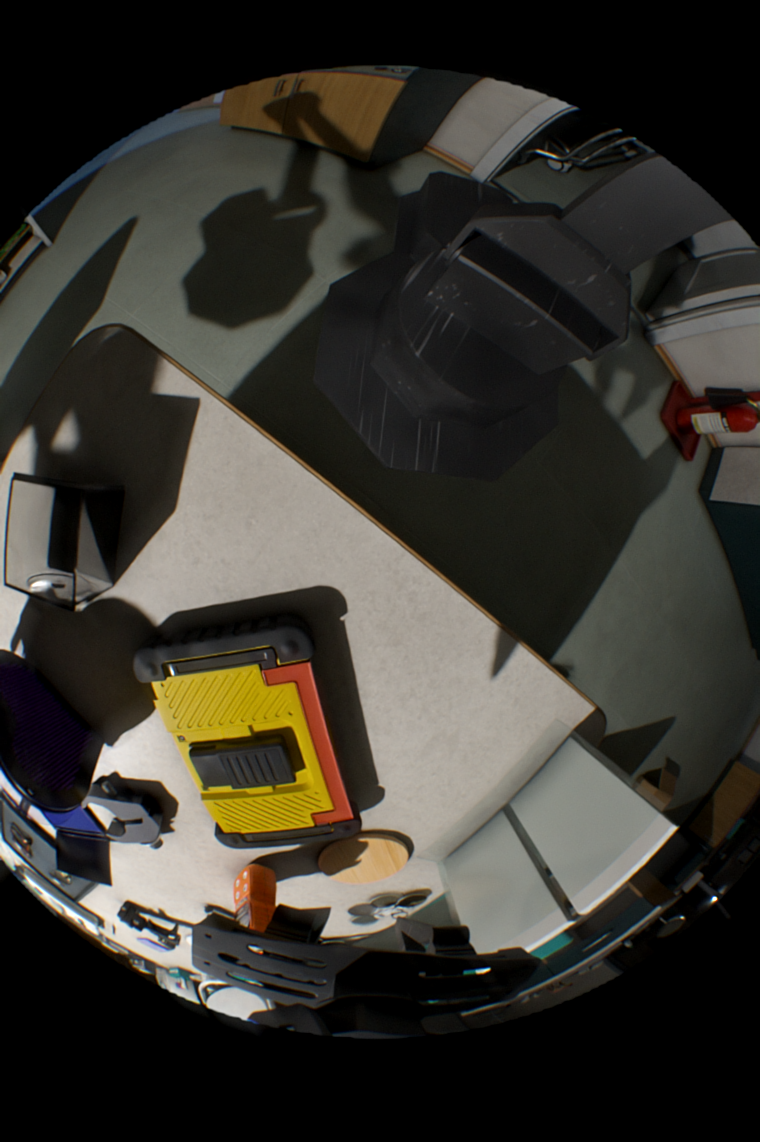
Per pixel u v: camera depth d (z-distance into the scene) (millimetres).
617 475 1218
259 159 801
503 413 256
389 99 420
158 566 284
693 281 972
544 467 1152
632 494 1243
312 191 880
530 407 319
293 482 298
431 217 235
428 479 1084
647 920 664
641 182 63
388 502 1070
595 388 1162
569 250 129
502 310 191
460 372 229
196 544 289
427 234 239
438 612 334
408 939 148
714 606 1469
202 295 884
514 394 238
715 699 1628
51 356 787
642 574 1298
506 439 318
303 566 308
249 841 297
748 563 1222
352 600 318
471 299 195
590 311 159
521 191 1010
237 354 937
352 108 502
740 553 1242
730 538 1251
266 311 933
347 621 320
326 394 289
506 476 1129
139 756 296
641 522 1267
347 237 938
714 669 1560
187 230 821
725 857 1912
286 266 920
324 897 361
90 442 257
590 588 1244
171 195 762
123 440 265
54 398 241
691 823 1840
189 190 776
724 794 1727
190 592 292
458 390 230
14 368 743
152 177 702
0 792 237
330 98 445
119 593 279
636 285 1166
